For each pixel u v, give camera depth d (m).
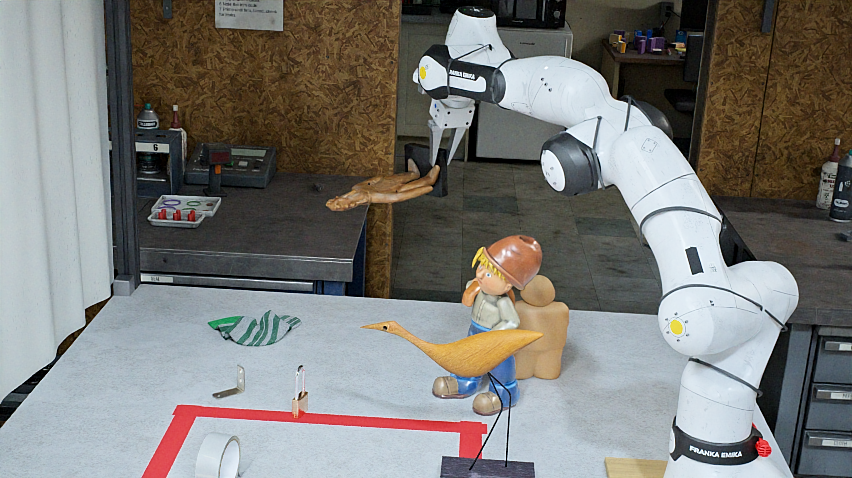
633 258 5.567
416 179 2.376
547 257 5.523
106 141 2.434
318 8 3.295
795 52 3.286
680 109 6.870
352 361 2.210
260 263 2.756
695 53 6.704
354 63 3.343
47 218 2.119
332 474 1.806
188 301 2.461
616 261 5.514
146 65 3.368
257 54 3.345
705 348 1.548
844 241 3.056
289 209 3.100
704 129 3.370
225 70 3.364
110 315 2.369
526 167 7.119
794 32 3.268
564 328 2.147
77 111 2.255
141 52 3.356
